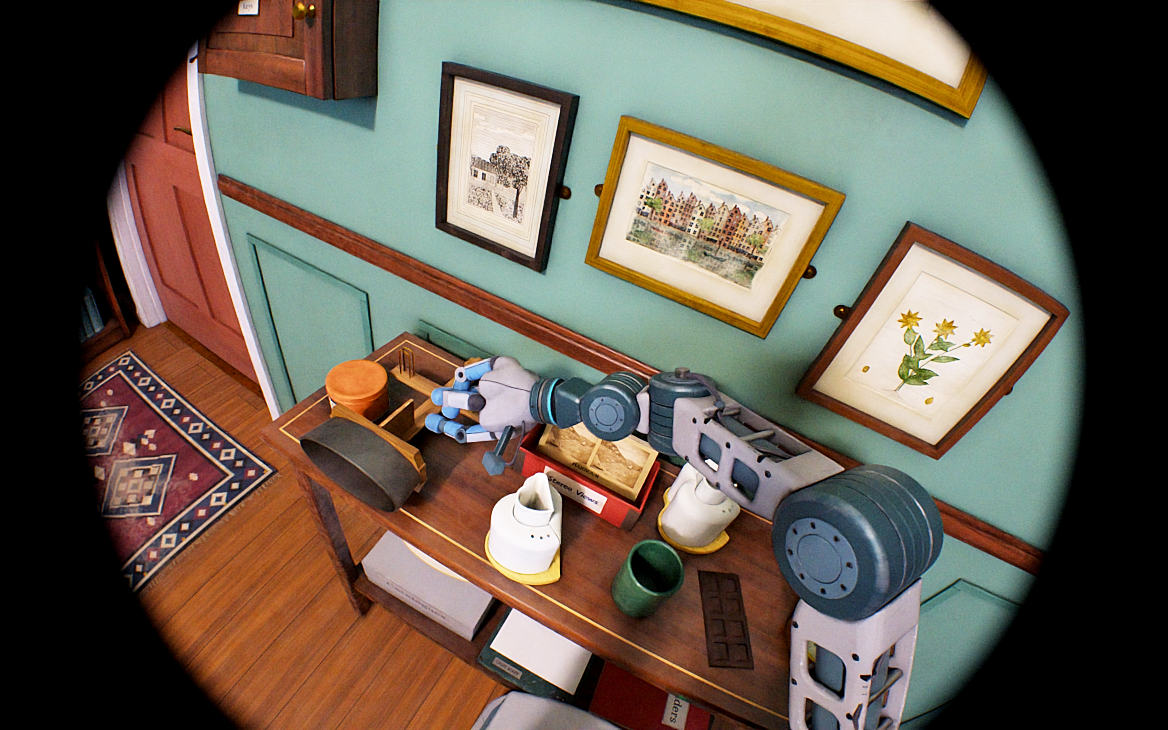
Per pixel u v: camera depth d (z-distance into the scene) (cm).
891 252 45.8
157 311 171.1
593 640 51.3
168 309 170.6
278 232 92.9
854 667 27.3
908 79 36.3
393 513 58.1
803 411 62.6
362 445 54.0
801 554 30.2
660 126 49.9
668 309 63.2
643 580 58.0
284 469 140.6
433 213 71.8
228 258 105.7
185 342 170.2
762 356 60.9
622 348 70.3
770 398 63.9
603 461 68.3
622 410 47.2
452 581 96.4
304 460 60.7
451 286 76.9
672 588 52.0
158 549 108.6
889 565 25.0
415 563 97.6
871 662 26.7
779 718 47.5
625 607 53.5
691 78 46.4
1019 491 53.5
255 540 120.7
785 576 31.9
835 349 53.8
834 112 42.4
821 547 28.6
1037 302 40.4
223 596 106.5
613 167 53.5
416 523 57.8
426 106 61.6
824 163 45.4
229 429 146.1
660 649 51.9
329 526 81.3
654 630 53.6
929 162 40.8
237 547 117.6
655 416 46.7
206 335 163.3
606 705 89.8
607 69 49.4
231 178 89.8
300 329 110.4
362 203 77.3
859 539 26.1
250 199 88.5
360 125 68.2
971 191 40.2
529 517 50.8
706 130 48.8
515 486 65.6
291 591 113.2
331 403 65.9
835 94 41.4
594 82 50.8
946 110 37.5
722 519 58.7
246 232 98.6
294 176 81.2
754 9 38.8
